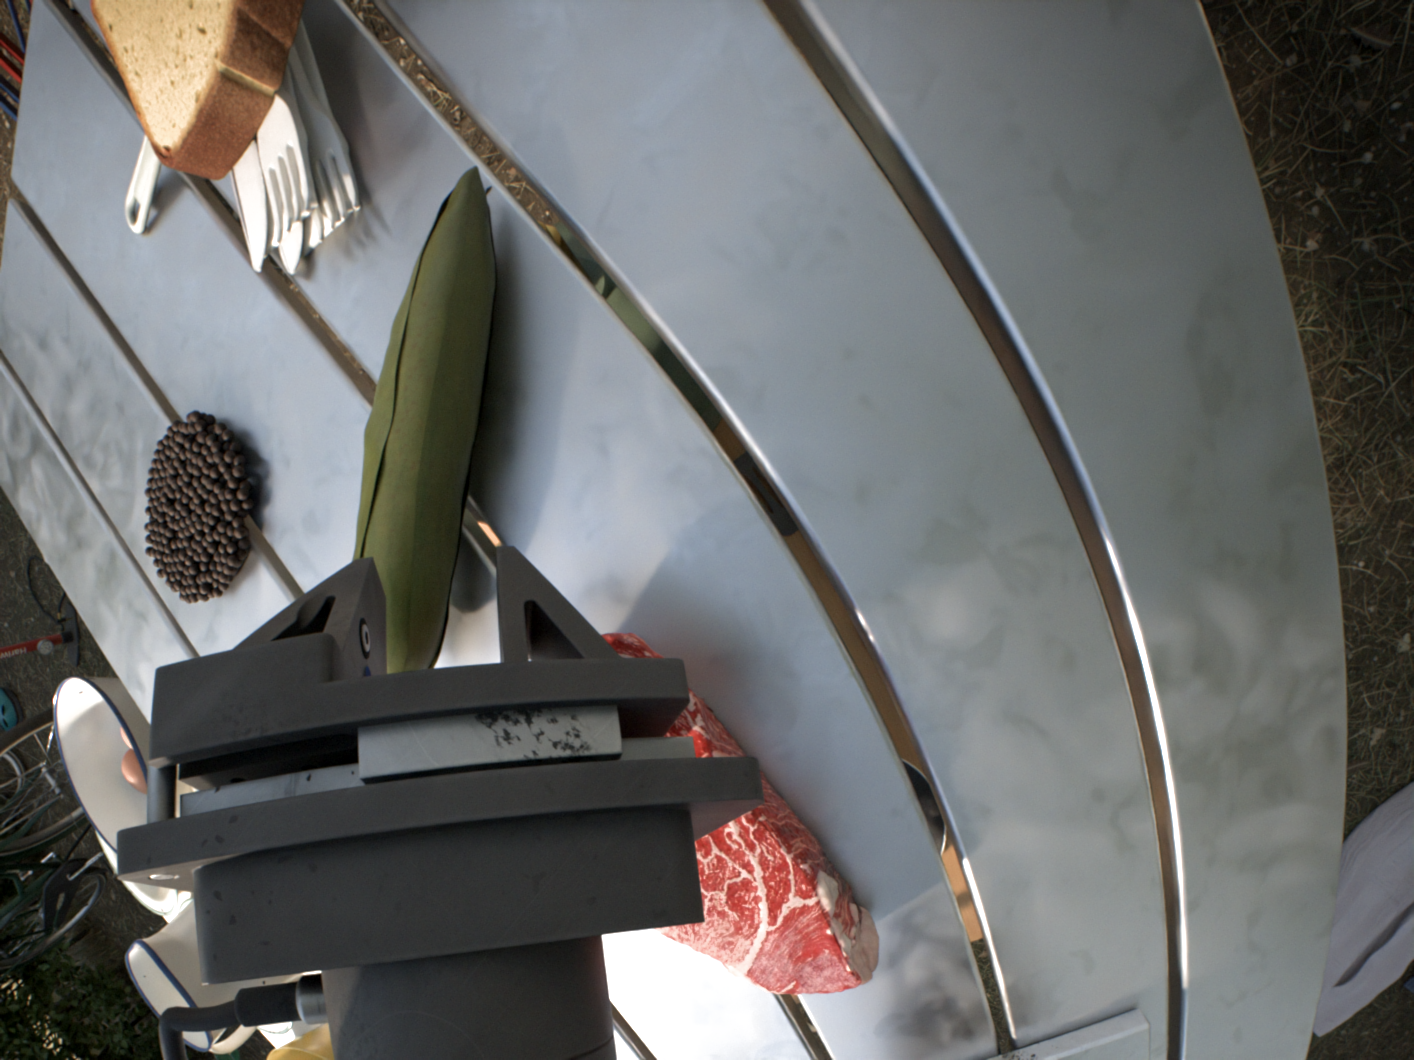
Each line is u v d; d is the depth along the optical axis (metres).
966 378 0.088
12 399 0.140
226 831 0.064
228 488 0.148
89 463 0.158
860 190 0.066
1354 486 0.307
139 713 0.306
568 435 0.128
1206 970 0.150
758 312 0.093
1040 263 0.063
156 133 0.059
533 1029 0.081
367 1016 0.078
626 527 0.141
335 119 0.070
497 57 0.058
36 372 0.130
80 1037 2.098
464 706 0.071
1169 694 0.111
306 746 0.076
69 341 0.120
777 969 0.176
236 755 0.073
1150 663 0.110
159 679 0.061
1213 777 0.117
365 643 0.087
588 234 0.088
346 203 0.086
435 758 0.073
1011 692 0.133
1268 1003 0.143
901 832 0.171
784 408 0.108
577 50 0.055
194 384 0.131
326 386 0.128
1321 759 0.096
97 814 0.381
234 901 0.067
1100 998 0.175
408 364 0.098
